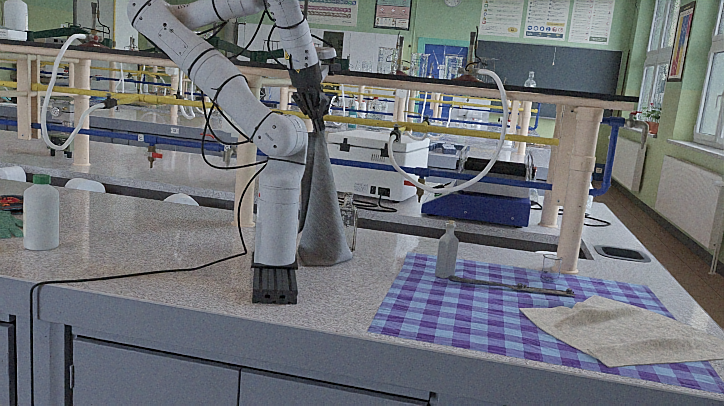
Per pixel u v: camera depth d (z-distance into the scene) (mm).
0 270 1299
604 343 1199
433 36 10655
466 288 1457
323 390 1196
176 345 1245
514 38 10395
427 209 2185
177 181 2415
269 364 1210
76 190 2101
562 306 1366
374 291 1381
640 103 9733
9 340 1330
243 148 1787
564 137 1872
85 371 1300
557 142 1899
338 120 2027
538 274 1622
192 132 4448
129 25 8571
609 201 8342
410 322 1221
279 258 1381
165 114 5222
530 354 1124
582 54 10202
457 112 9011
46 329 1302
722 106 6166
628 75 9803
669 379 1075
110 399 1299
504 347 1144
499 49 10451
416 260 1647
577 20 10147
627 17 9993
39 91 2242
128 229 1691
